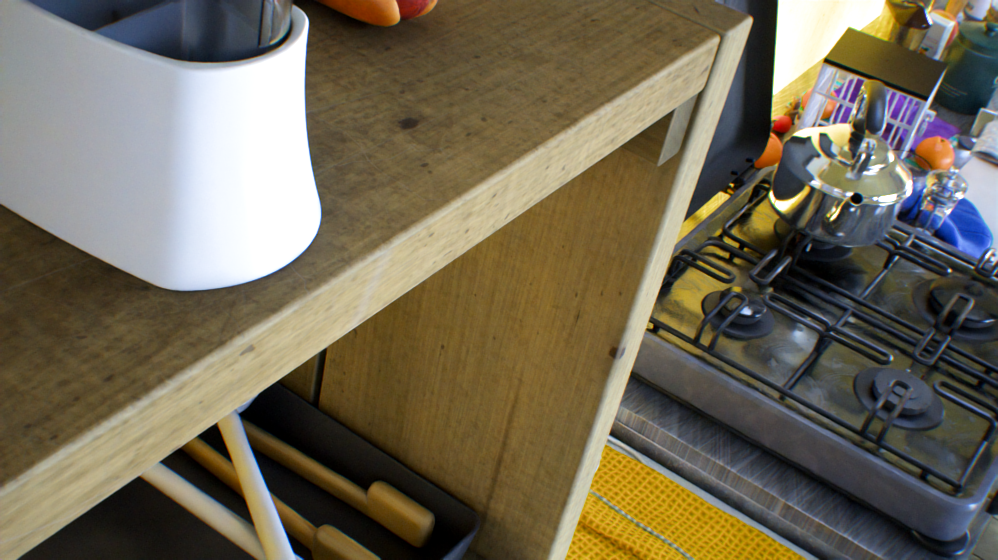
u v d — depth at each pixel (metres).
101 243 0.383
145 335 0.365
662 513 1.427
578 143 0.508
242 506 0.845
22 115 0.379
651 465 1.496
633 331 0.708
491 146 0.477
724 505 1.466
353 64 0.506
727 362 1.483
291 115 0.383
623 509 1.421
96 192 0.377
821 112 1.932
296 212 0.400
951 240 1.837
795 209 1.651
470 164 0.465
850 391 1.499
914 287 1.691
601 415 0.742
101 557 0.793
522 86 0.516
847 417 1.461
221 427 0.825
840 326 1.577
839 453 1.420
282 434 0.897
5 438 0.326
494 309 0.747
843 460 1.421
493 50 0.536
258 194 0.382
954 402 1.452
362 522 0.852
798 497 1.441
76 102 0.366
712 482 1.479
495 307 0.746
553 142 0.489
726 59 0.604
